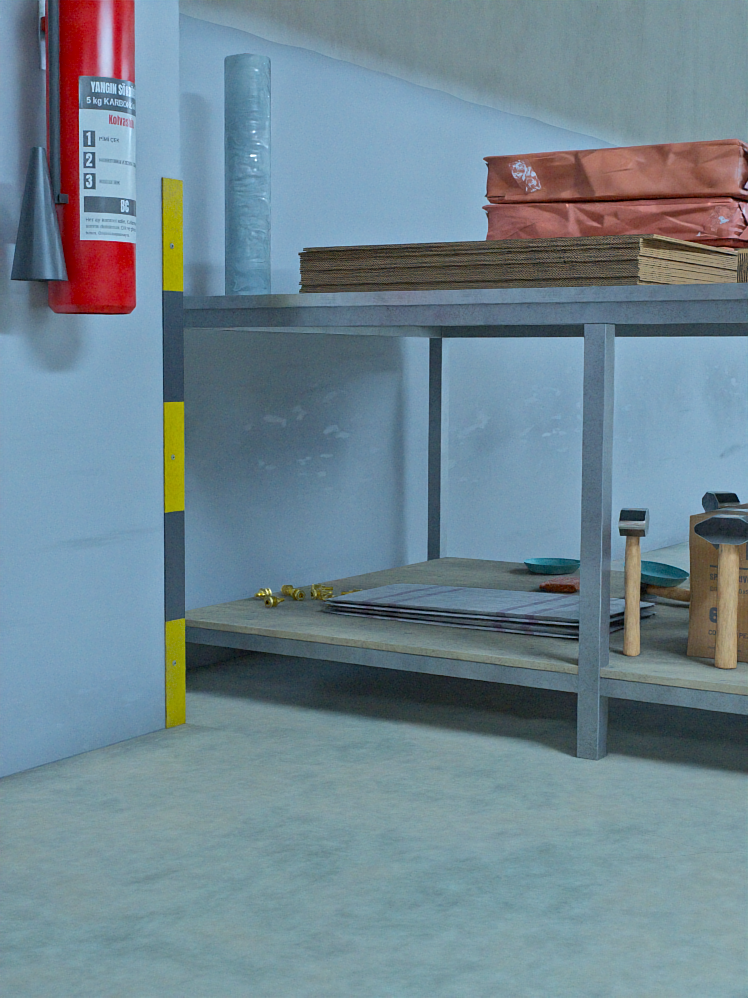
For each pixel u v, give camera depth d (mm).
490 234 3406
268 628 2976
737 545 2585
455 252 2765
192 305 2997
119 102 2399
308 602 3301
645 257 2608
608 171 3235
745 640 2657
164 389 2768
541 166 3322
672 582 3297
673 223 3174
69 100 2378
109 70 2383
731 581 2586
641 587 3346
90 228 2393
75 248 2397
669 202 3193
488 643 2828
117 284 2421
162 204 2739
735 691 2477
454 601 3088
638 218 3213
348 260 2892
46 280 2415
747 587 2648
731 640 2594
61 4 2370
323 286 2936
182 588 2841
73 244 2398
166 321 2762
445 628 2986
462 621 2988
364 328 3710
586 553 2599
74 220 2394
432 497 4072
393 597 3160
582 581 2606
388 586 3370
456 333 4001
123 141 2410
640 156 3202
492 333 3944
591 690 2612
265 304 2902
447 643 2825
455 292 2681
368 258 2869
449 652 2760
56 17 2359
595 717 2612
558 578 3546
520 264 2702
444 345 4033
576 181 3278
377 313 2791
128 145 2421
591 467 2582
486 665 2722
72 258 2400
